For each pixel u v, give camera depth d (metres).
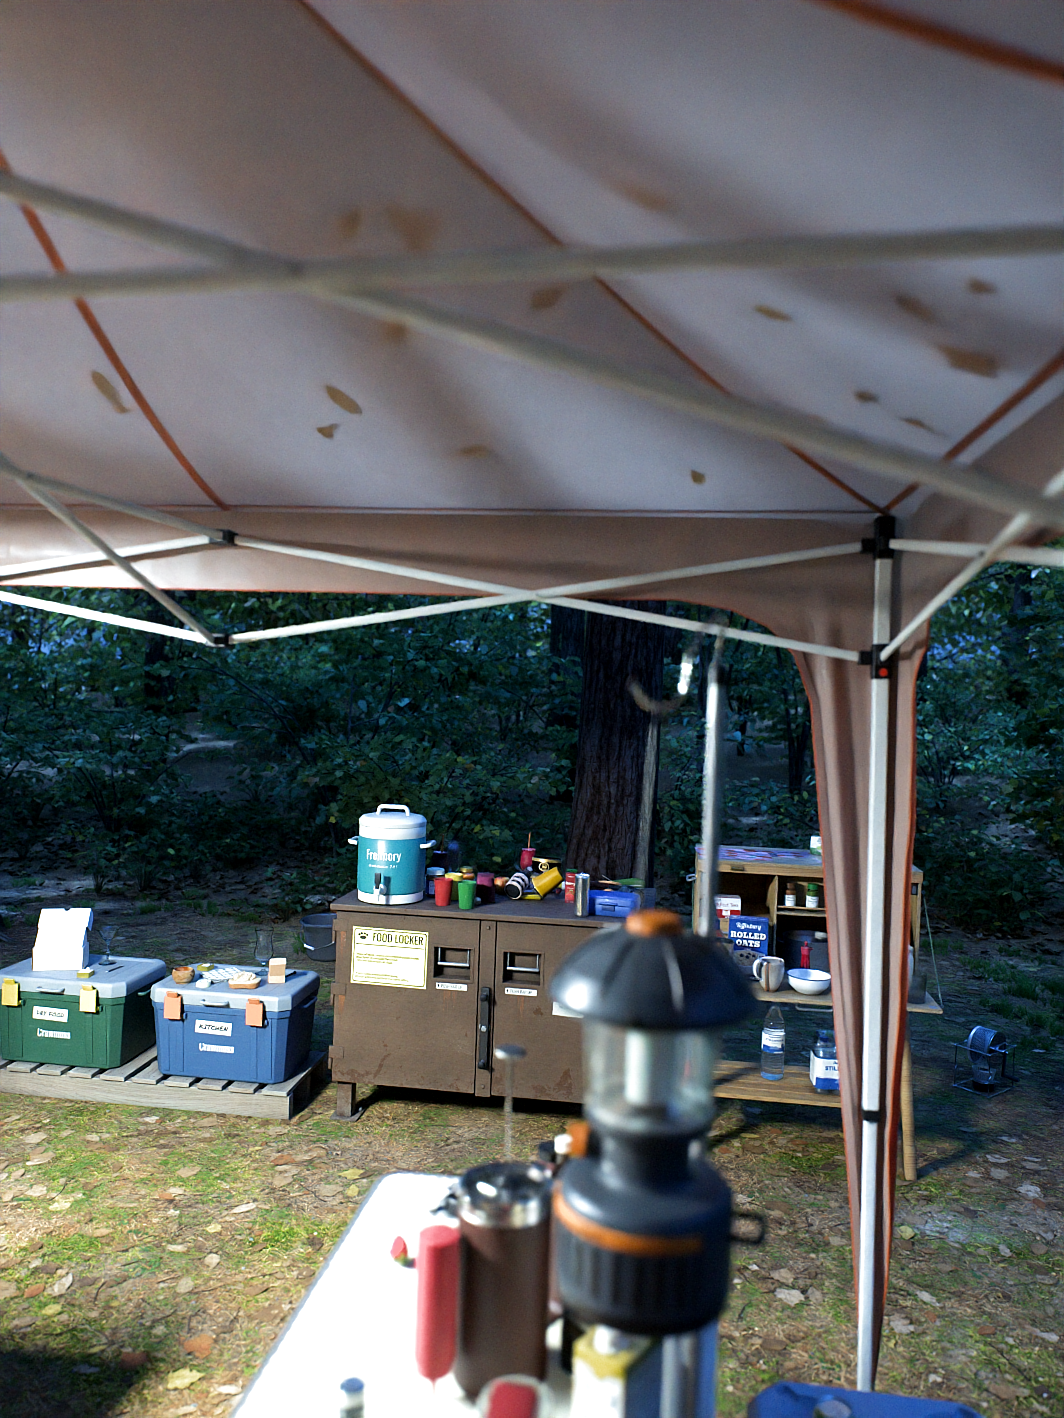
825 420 1.691
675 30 0.869
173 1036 4.080
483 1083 3.908
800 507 2.185
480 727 12.143
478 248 1.621
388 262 0.786
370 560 2.365
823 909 3.741
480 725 12.114
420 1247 1.245
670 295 1.453
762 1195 3.512
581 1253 0.926
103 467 2.213
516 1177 1.321
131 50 1.387
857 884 2.238
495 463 2.065
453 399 1.885
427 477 2.139
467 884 3.929
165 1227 3.170
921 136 0.860
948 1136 4.048
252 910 7.564
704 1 0.822
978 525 1.636
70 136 1.501
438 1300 1.237
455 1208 1.737
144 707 17.091
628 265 0.762
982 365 1.257
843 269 1.120
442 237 1.604
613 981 0.908
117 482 2.276
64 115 1.474
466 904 3.937
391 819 3.958
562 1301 1.326
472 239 1.609
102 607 25.450
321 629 2.338
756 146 0.968
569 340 1.766
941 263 1.041
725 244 0.752
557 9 0.922
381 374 1.836
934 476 0.742
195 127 1.466
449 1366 1.251
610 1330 0.909
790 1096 3.799
